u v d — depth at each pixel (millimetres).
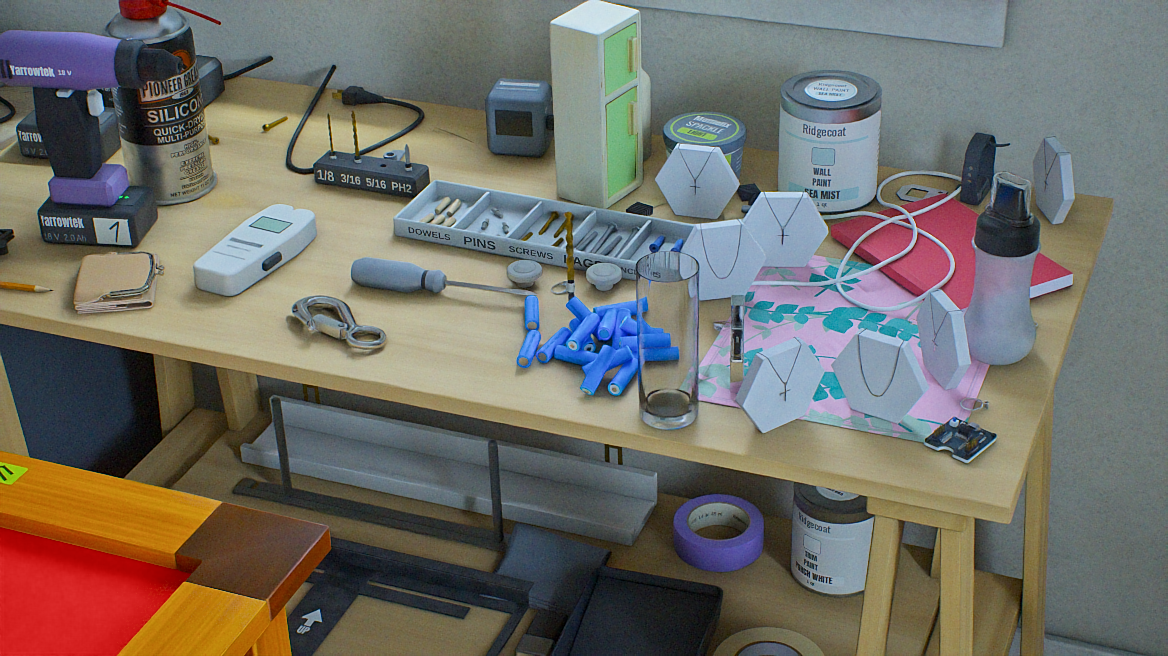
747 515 2350
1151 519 2322
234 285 1938
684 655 2158
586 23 1999
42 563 1620
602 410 1743
